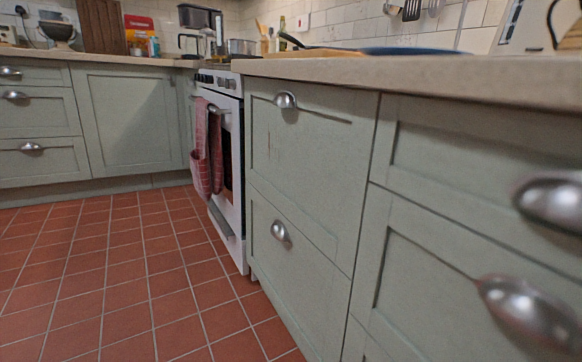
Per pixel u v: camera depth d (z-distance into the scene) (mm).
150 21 2074
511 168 291
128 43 2057
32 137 1580
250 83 851
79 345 906
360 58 391
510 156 290
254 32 2234
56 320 987
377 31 1173
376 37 1184
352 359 572
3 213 1620
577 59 204
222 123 1097
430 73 303
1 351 872
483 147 312
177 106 1933
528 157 277
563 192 235
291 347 949
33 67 1498
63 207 1730
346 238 537
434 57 299
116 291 1129
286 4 1766
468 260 335
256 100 848
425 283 403
